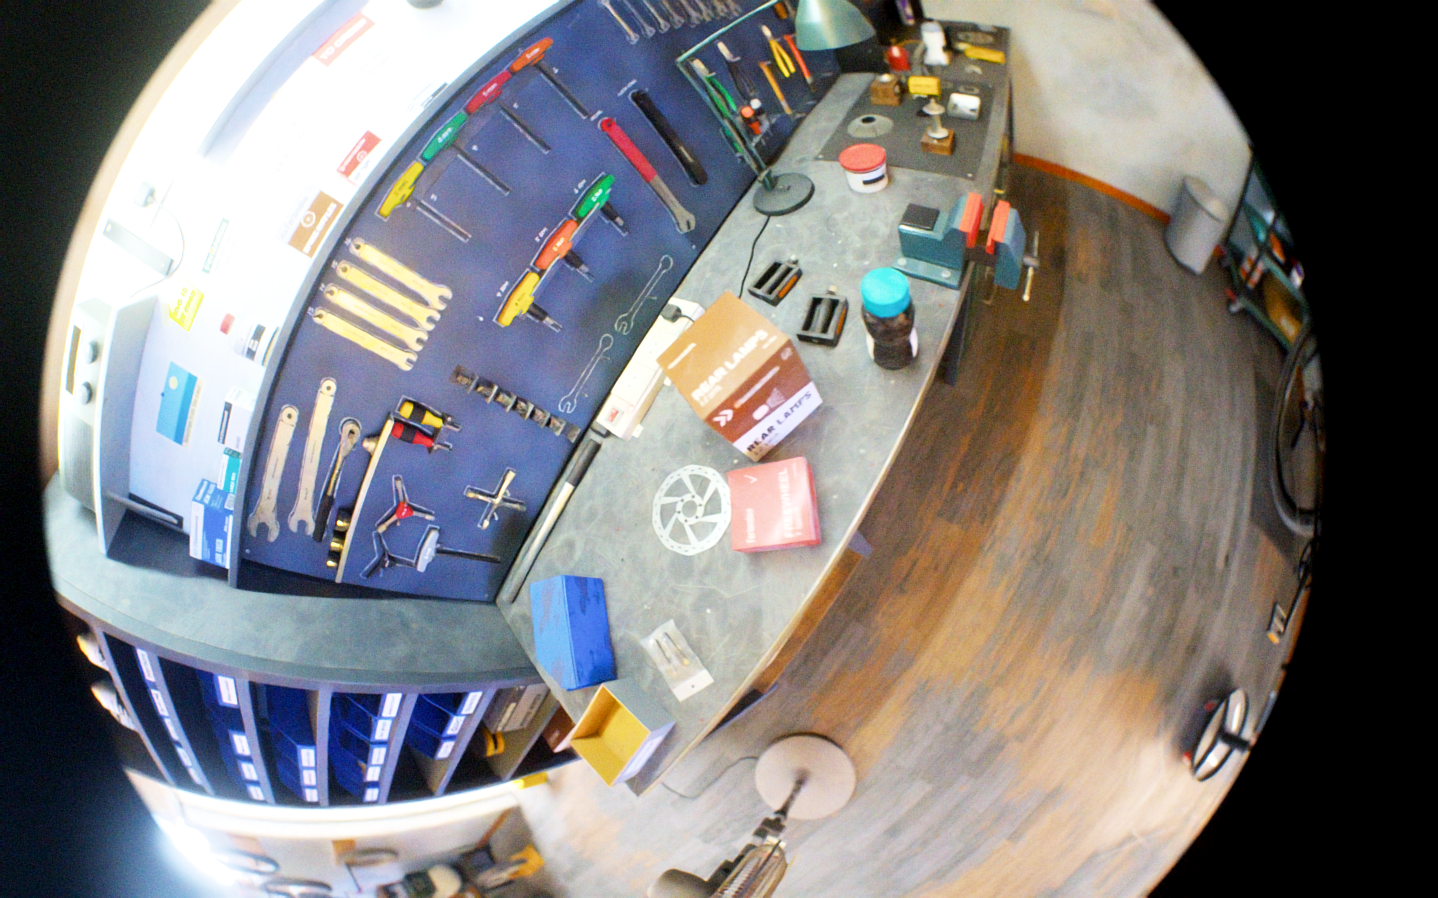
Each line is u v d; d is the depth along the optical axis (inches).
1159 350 26.73
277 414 14.94
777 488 21.17
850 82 32.98
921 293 21.88
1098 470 31.78
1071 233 38.90
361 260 15.76
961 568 40.03
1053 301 40.19
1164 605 19.40
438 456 24.86
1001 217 15.09
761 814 39.95
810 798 36.96
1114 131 20.93
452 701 24.42
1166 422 25.03
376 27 7.99
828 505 21.41
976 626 36.37
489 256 21.57
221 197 7.06
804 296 26.82
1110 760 15.72
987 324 46.34
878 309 17.13
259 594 13.92
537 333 26.72
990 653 34.01
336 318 15.91
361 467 20.62
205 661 6.90
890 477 49.09
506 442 28.70
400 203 15.54
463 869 49.08
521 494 31.75
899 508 47.12
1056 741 23.19
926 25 21.26
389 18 8.10
